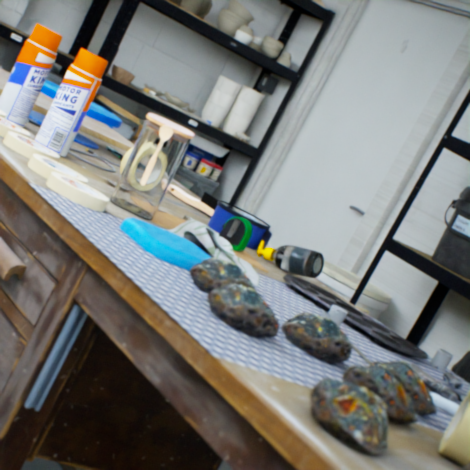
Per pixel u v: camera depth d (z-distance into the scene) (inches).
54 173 84.88
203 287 73.42
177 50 234.64
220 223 106.78
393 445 58.18
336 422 53.17
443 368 90.36
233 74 242.73
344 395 54.41
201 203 115.72
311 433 52.42
